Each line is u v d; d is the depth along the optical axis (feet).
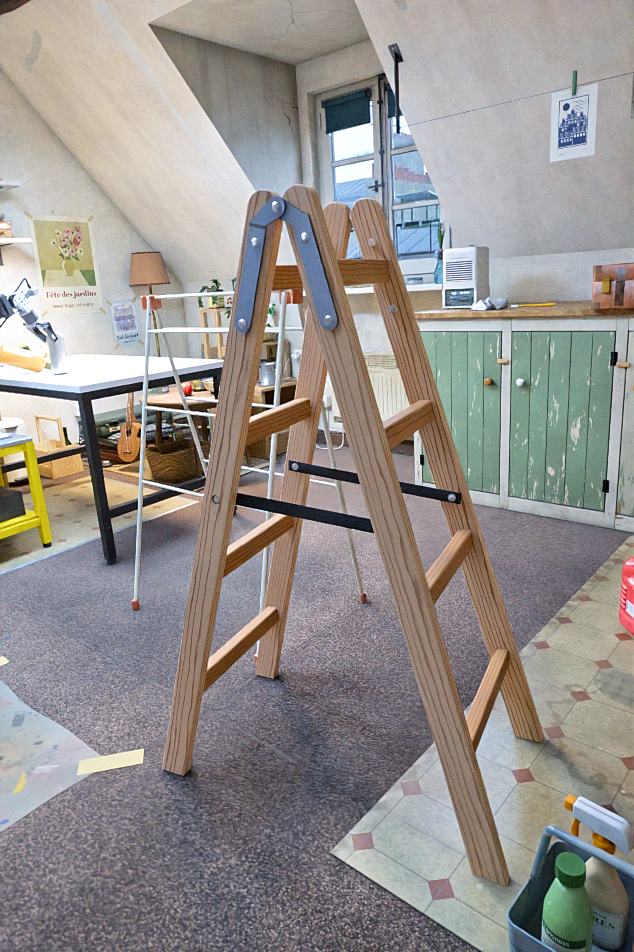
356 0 7.955
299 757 4.757
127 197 13.571
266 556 5.795
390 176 11.488
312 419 4.666
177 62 10.099
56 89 11.737
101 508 8.118
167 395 11.882
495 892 3.617
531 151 8.608
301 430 4.739
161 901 3.708
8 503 8.739
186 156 11.697
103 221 13.849
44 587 7.838
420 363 4.176
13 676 6.025
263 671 5.748
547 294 10.081
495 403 9.046
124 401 14.836
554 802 4.196
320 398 4.614
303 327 5.665
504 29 7.475
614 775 4.383
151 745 4.987
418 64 8.291
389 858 3.872
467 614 6.577
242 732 5.064
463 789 3.630
